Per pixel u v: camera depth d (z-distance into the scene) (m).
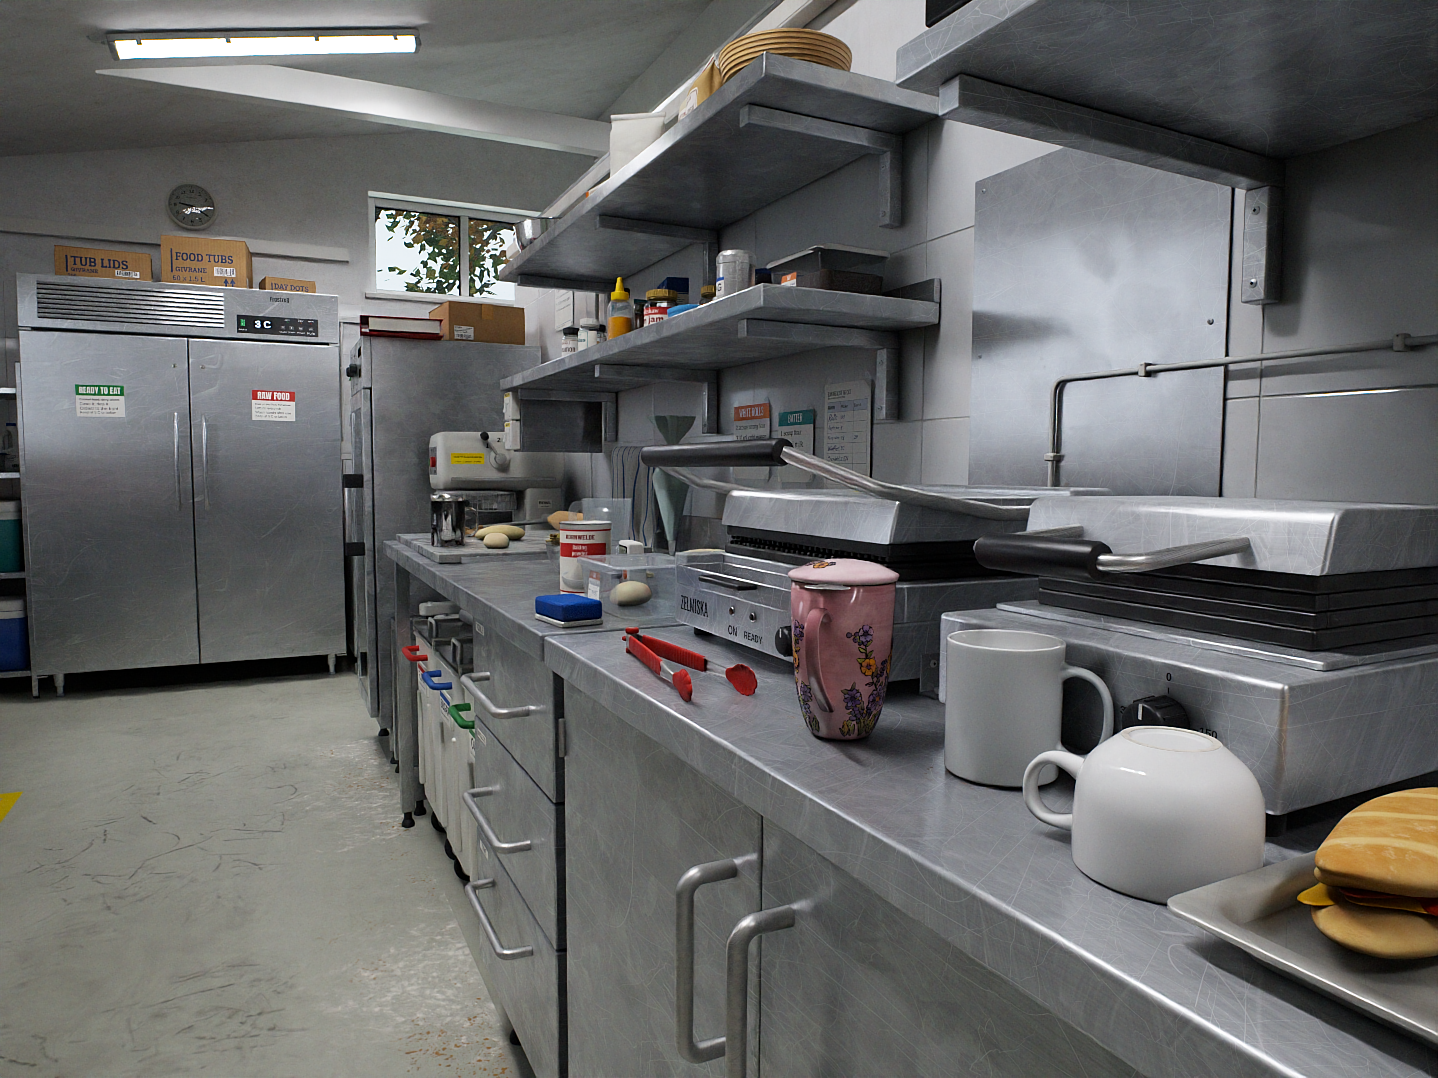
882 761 0.685
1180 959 0.403
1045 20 0.691
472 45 4.444
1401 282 0.897
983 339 1.425
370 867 2.550
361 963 2.047
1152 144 0.895
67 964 2.014
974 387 1.446
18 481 4.803
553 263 2.592
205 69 4.105
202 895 2.363
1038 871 0.495
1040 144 1.313
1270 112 0.859
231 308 4.496
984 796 0.611
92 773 3.298
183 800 3.044
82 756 3.492
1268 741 0.522
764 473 2.061
